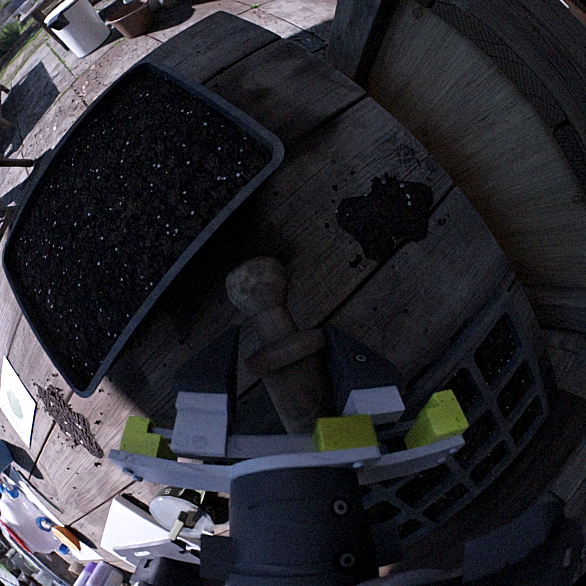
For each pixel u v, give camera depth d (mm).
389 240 193
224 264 194
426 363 202
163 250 152
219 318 198
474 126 246
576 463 111
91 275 153
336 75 189
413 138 194
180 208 152
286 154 192
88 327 155
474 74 177
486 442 160
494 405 152
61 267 153
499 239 366
